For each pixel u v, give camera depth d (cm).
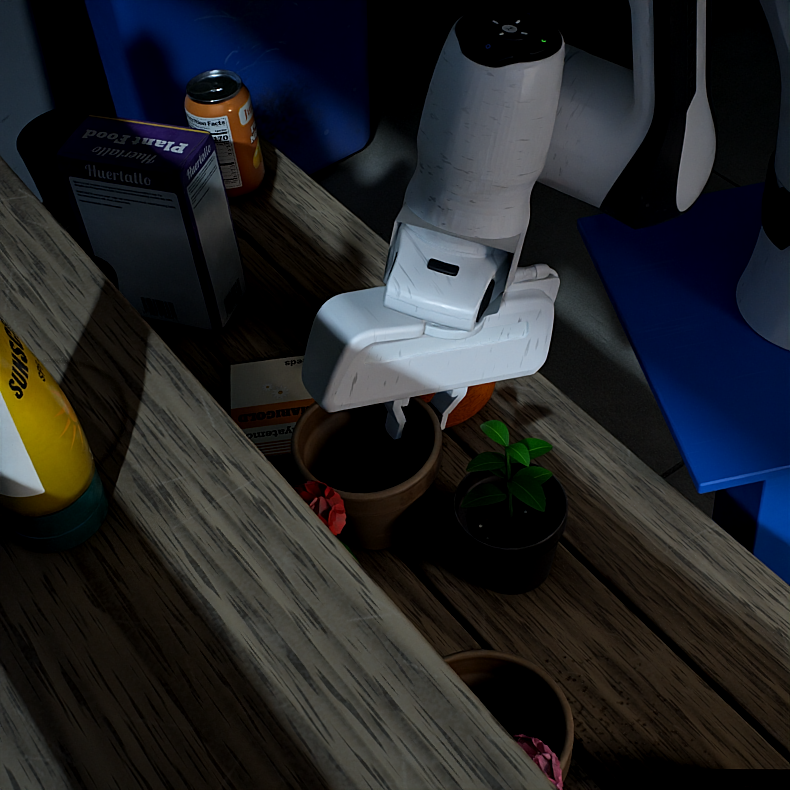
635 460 106.6
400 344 93.1
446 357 95.9
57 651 47.3
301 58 252.7
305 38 250.2
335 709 44.6
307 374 93.5
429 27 314.2
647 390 227.1
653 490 104.4
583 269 250.0
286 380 116.0
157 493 52.0
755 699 91.0
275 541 49.8
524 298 97.0
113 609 48.3
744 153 269.8
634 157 86.9
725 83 287.3
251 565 49.1
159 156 110.0
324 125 267.6
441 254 87.7
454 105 83.1
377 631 46.6
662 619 96.1
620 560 100.0
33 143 123.8
